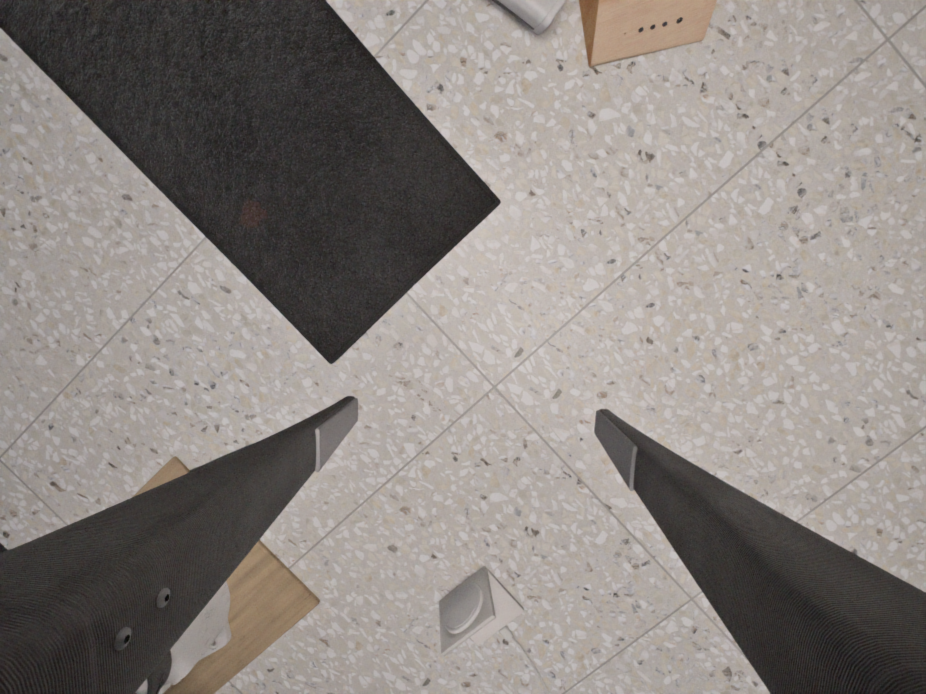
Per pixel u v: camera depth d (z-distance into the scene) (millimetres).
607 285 569
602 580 624
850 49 517
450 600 615
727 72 528
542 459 605
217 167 574
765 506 89
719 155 540
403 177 562
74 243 603
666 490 106
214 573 82
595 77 537
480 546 628
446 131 555
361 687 670
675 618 625
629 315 573
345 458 622
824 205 541
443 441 610
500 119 550
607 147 547
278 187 573
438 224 567
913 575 597
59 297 615
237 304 601
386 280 581
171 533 73
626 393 586
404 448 615
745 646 73
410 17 540
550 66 538
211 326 608
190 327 610
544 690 653
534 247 568
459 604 597
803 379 570
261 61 553
